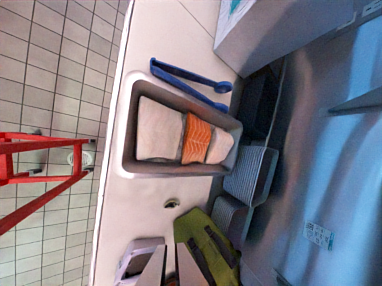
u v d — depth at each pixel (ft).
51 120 2.174
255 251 1.166
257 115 0.985
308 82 0.984
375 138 0.641
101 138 2.698
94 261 0.594
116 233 0.639
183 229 0.767
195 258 0.545
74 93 2.295
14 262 2.172
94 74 2.420
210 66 0.815
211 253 0.599
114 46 2.526
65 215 2.545
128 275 0.678
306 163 0.918
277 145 1.146
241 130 0.844
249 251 1.224
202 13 0.703
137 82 0.404
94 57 2.369
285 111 1.124
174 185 0.819
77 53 2.213
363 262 0.604
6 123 1.864
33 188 2.182
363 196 0.647
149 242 0.744
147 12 0.535
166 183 0.776
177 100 0.531
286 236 0.955
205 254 0.596
